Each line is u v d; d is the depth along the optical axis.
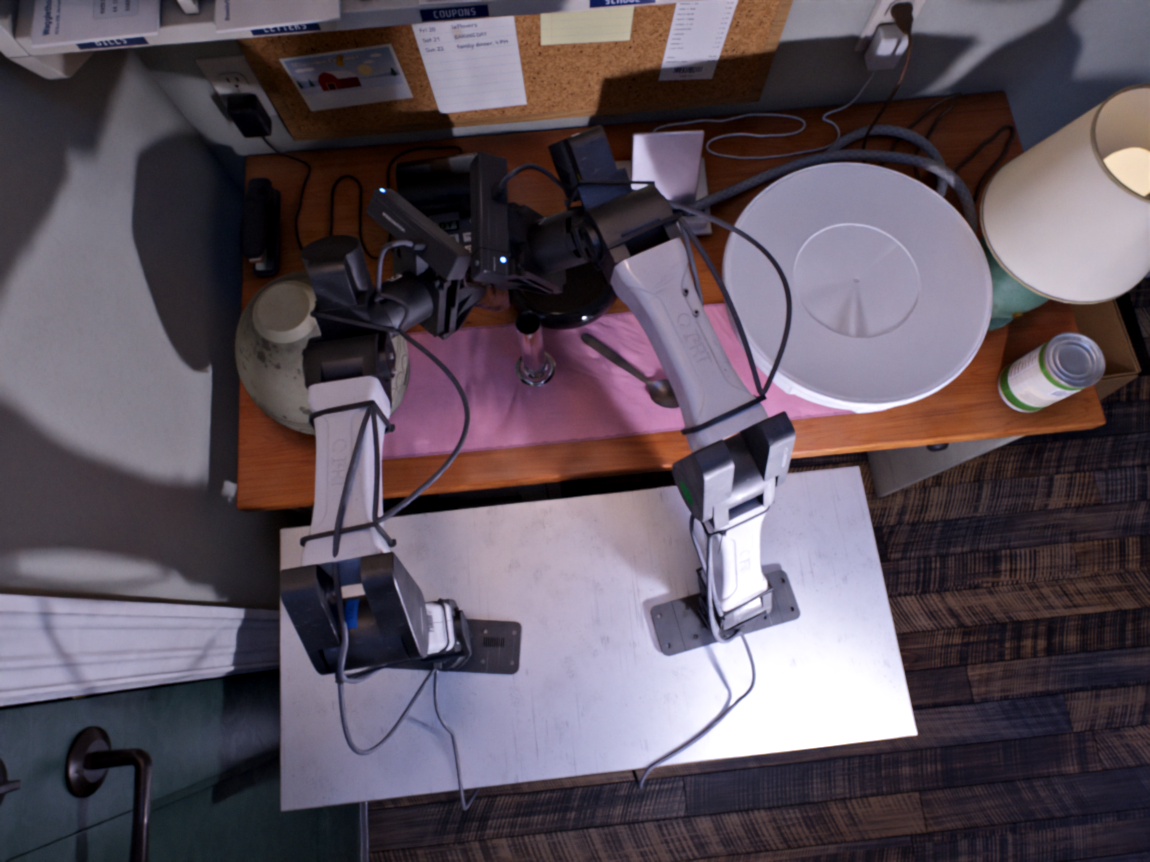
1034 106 1.229
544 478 1.008
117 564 0.798
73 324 0.764
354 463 0.614
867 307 0.906
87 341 0.784
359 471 0.619
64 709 0.701
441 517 1.041
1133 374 1.584
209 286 1.080
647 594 1.013
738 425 0.618
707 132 1.156
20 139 0.711
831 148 1.130
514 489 1.213
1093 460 1.793
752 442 0.654
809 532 1.036
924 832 1.573
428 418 1.029
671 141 1.008
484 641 0.986
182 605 0.867
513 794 1.594
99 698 0.753
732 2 0.931
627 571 1.021
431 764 0.955
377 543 0.586
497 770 0.953
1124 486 1.776
